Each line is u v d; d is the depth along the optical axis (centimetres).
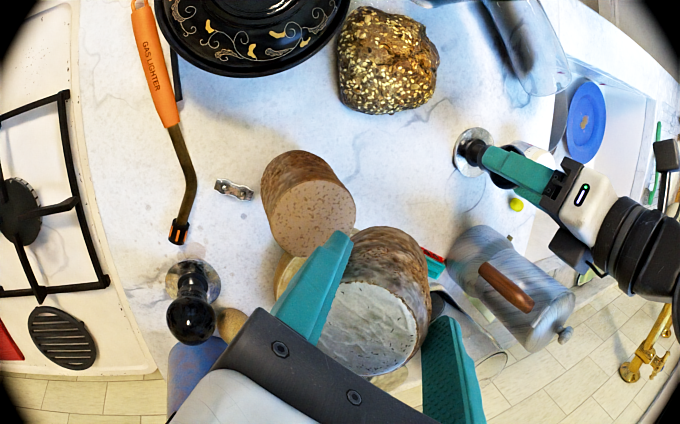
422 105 34.8
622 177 71.8
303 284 11.7
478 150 36.7
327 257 14.4
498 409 41.9
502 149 30.6
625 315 56.2
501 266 37.3
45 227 29.5
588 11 35.9
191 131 28.4
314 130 32.4
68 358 36.1
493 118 38.5
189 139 28.7
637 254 15.9
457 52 33.2
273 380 6.2
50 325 32.8
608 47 40.4
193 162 29.7
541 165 25.1
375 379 38.9
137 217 29.8
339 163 34.7
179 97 25.5
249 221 34.2
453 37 32.3
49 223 29.6
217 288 34.9
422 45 28.9
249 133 30.4
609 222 18.8
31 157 25.7
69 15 21.2
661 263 13.9
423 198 40.0
